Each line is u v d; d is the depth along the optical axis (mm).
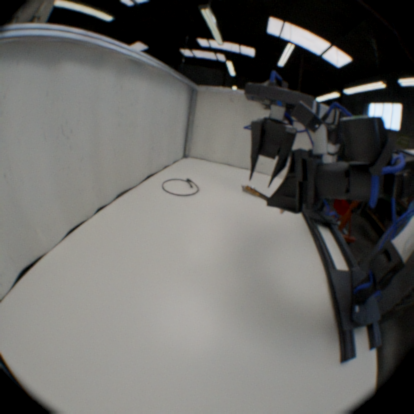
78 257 284
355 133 107
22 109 120
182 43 5613
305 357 130
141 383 96
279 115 235
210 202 610
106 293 233
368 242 1443
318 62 3224
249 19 2526
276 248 417
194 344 180
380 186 102
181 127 945
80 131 310
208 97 940
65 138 268
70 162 306
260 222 530
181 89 785
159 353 156
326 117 173
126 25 3462
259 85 206
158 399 74
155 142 724
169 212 516
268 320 224
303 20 1473
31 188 201
